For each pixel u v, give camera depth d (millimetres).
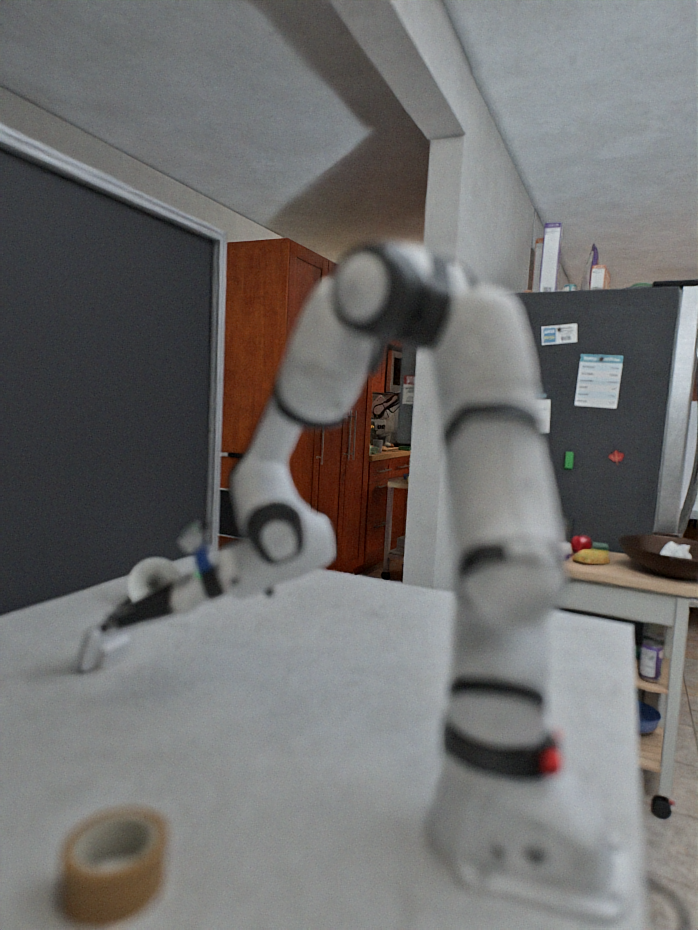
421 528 2257
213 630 1312
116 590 1549
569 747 928
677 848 1872
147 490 1714
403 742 914
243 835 707
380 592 1638
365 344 761
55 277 1390
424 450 2232
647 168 2829
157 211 1619
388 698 1047
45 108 2547
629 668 1232
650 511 2337
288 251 3191
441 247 2155
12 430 1325
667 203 3269
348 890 636
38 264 1349
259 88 2273
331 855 683
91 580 1560
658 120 2382
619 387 2353
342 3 1454
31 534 1390
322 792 789
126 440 1625
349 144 2706
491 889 639
